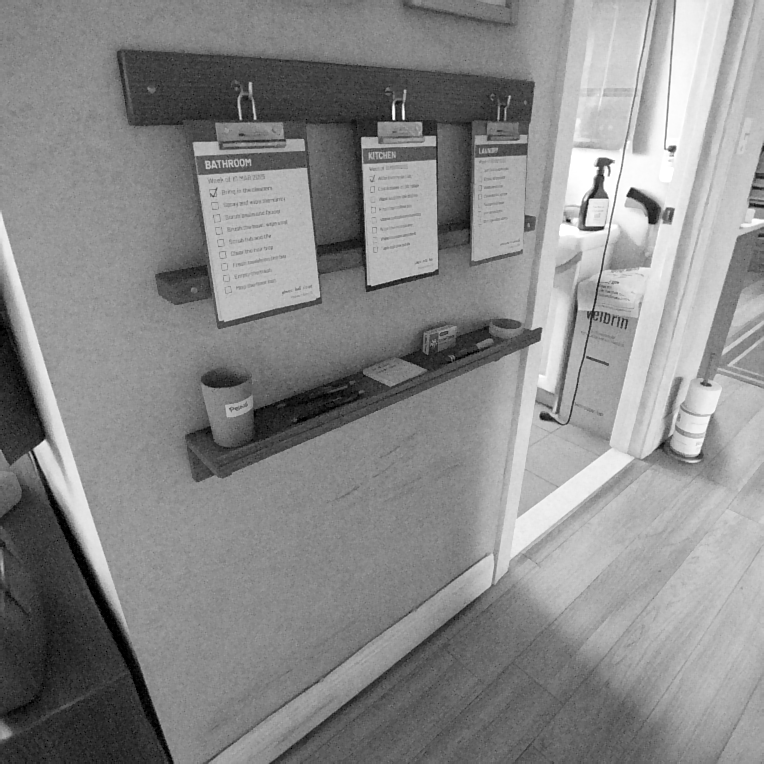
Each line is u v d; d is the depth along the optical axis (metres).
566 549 1.686
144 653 0.803
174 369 0.679
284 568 0.949
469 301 1.039
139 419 0.670
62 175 0.524
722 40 1.509
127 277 0.601
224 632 0.903
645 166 2.092
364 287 0.846
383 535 1.119
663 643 1.378
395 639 1.288
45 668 0.787
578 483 1.983
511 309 1.146
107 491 0.674
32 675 0.725
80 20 0.489
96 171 0.543
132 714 0.835
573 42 0.954
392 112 0.745
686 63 1.876
